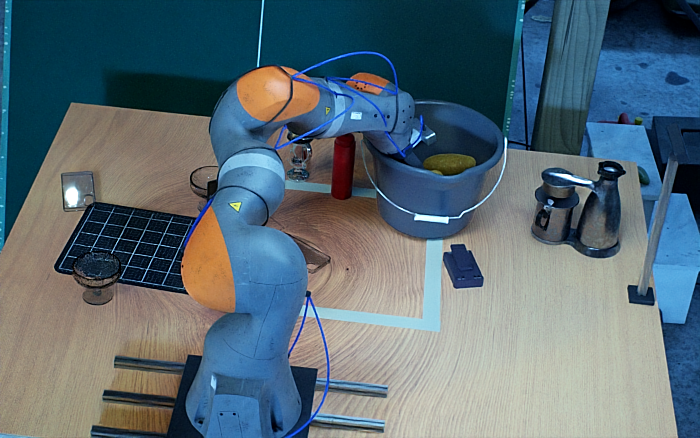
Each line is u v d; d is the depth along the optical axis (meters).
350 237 3.575
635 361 3.265
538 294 3.441
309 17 4.226
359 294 3.392
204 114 4.317
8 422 2.963
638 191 3.838
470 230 3.637
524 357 3.248
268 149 2.918
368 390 3.096
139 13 4.247
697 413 4.242
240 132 3.005
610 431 3.070
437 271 3.486
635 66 5.958
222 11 4.234
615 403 3.144
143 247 3.477
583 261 3.563
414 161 3.441
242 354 2.837
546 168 3.898
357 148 3.913
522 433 3.046
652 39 6.166
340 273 3.453
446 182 3.390
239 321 2.862
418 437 3.013
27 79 4.315
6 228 4.441
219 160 2.952
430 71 4.251
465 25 4.211
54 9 4.256
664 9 6.410
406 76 4.258
